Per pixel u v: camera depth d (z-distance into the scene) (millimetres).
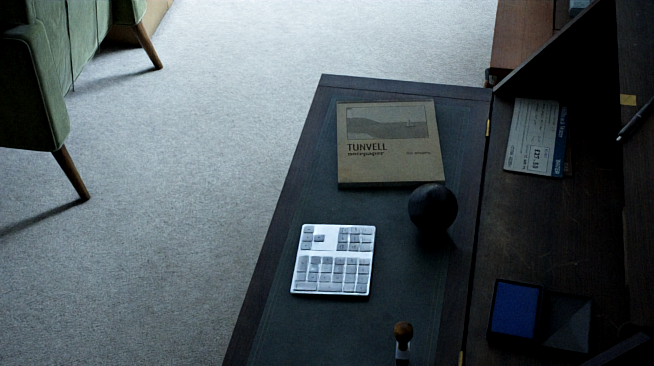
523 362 1343
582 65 1731
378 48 3272
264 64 3219
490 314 1389
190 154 2879
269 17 3436
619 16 1467
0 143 2598
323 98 1815
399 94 1816
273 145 2901
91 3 2789
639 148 1234
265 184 2770
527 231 1535
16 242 2620
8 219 2689
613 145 1687
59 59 2624
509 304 1404
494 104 1784
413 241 1525
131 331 2377
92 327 2390
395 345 1371
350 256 1493
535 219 1555
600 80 1745
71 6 2628
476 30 3339
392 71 3170
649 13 1471
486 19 3390
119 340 2357
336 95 1820
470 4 3466
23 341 2363
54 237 2631
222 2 3520
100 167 2845
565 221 1549
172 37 3356
